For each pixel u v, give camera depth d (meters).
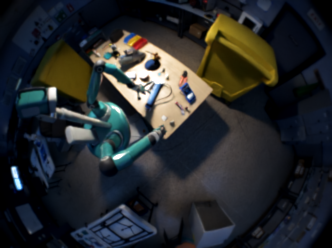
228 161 1.678
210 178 1.659
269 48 0.578
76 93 1.653
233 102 1.824
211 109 1.831
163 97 1.115
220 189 1.606
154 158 1.771
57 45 0.822
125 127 0.901
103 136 0.893
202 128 1.795
